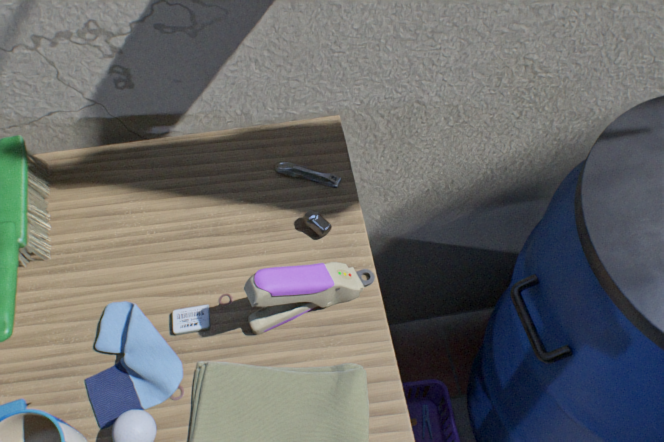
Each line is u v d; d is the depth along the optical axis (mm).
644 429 880
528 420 1132
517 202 1237
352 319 761
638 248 802
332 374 716
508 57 909
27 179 809
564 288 890
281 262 802
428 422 1475
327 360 735
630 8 870
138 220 835
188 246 815
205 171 876
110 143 918
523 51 904
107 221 835
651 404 826
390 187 1124
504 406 1211
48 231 827
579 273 869
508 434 1220
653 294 771
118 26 759
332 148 896
